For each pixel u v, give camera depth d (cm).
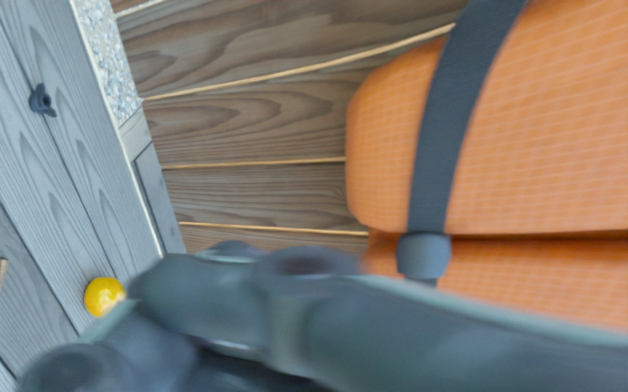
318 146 56.4
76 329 70.4
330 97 52.0
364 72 48.9
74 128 62.6
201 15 54.0
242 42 53.3
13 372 62.0
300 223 65.6
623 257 40.7
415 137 38.2
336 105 52.2
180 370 8.6
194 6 53.8
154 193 171.2
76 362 7.8
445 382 5.2
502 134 36.1
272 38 51.3
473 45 34.1
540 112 34.9
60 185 62.3
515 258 42.4
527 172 37.1
